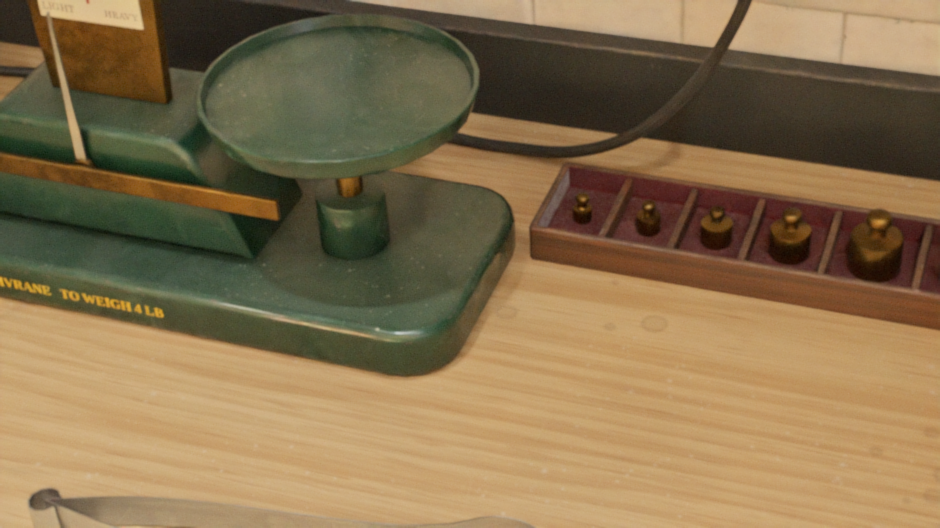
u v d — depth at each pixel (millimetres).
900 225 889
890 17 919
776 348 839
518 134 1012
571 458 783
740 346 842
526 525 716
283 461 793
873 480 761
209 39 1073
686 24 969
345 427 809
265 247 882
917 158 942
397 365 828
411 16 1015
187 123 855
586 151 955
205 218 864
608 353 843
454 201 906
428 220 893
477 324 867
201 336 868
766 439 787
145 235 887
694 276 876
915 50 927
